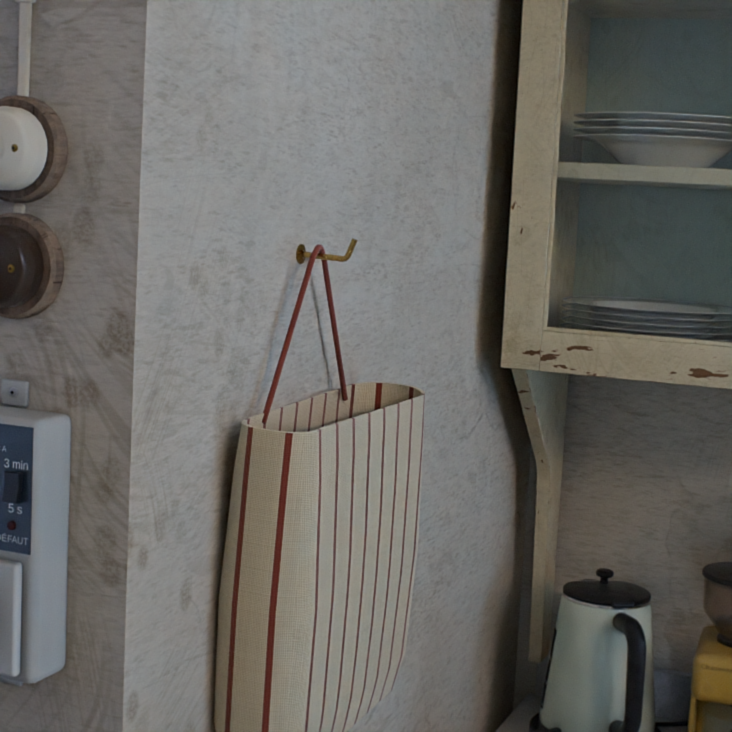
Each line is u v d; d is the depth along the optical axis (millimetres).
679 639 2035
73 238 1025
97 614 1045
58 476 1024
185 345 1084
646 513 2038
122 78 999
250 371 1193
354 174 1367
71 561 1049
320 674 1184
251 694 1150
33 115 1014
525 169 1734
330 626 1191
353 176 1365
